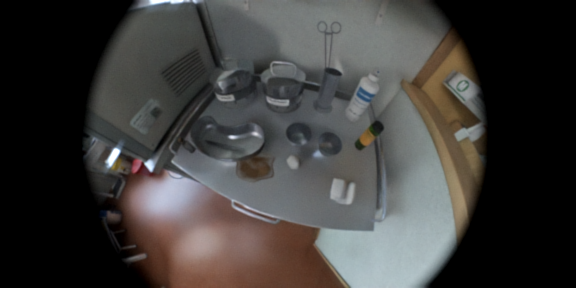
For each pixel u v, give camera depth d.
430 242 0.086
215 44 0.378
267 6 0.235
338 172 0.254
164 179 0.971
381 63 0.281
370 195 0.218
